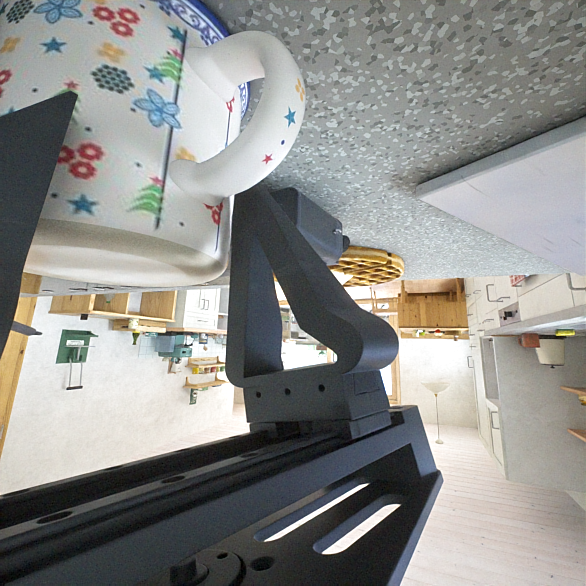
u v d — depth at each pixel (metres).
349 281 0.454
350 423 0.075
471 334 3.054
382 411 0.087
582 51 0.112
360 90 0.131
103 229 0.074
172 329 3.308
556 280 1.144
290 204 0.193
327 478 0.064
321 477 0.063
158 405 3.613
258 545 0.065
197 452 0.075
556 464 2.088
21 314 2.390
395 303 5.658
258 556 0.061
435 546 1.912
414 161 0.180
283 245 0.093
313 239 0.206
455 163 0.181
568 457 2.075
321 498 0.087
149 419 3.484
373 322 0.086
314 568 0.055
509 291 1.735
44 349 2.550
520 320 1.585
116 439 3.099
